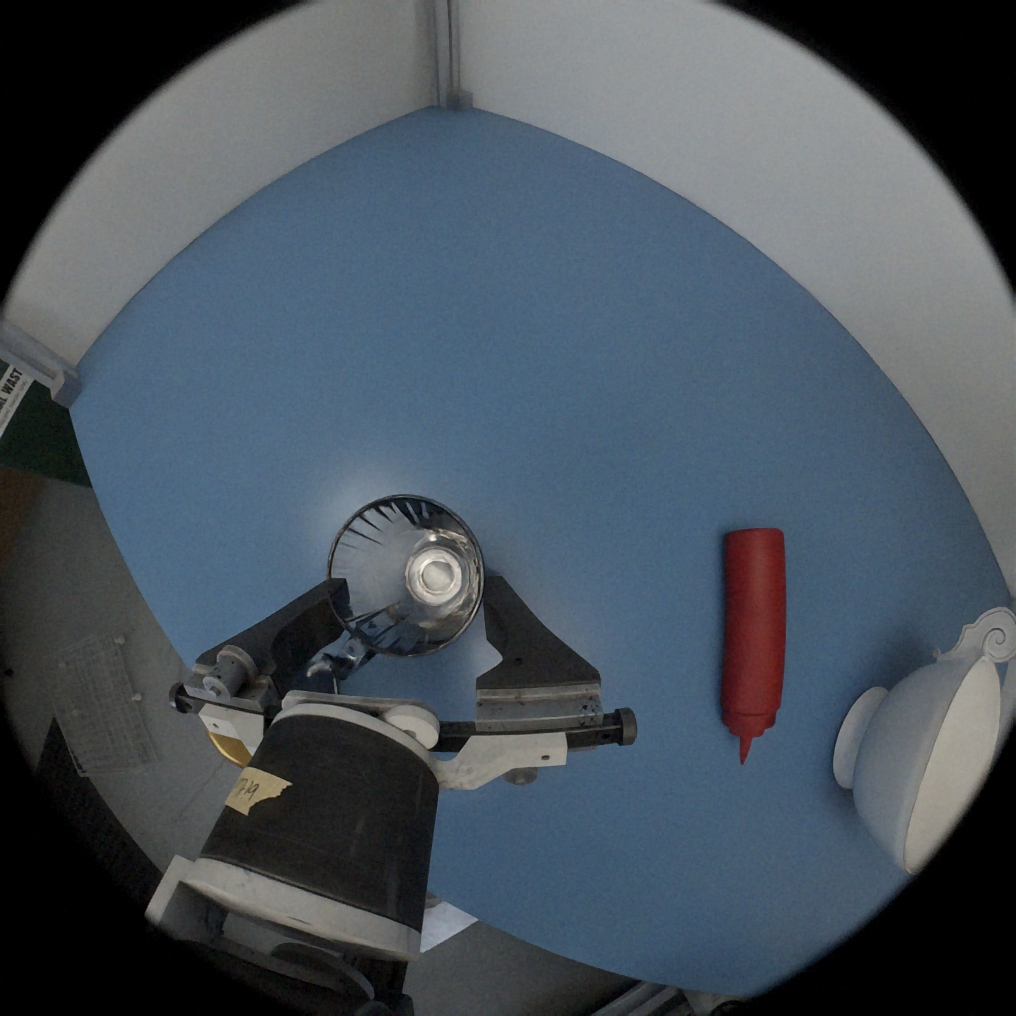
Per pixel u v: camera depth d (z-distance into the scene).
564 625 0.290
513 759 0.098
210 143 0.269
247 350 0.328
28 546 0.863
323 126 0.380
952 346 0.266
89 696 0.781
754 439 0.339
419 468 0.310
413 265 0.361
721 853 0.244
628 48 0.258
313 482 0.302
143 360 0.321
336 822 0.056
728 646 0.268
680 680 0.284
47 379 0.261
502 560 0.298
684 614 0.297
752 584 0.258
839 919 0.203
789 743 0.272
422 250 0.367
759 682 0.236
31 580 0.834
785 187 0.310
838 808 0.252
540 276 0.366
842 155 0.217
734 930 0.214
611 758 0.267
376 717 0.092
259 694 0.105
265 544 0.288
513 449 0.319
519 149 0.436
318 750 0.071
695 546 0.310
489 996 0.643
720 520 0.317
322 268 0.357
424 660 0.277
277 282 0.350
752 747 0.271
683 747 0.271
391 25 0.273
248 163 0.343
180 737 0.811
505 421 0.324
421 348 0.336
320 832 0.052
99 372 0.314
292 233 0.371
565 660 0.124
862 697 0.279
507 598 0.166
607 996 0.647
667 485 0.321
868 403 0.372
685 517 0.316
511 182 0.409
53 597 0.840
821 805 0.254
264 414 0.313
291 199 0.390
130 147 0.181
